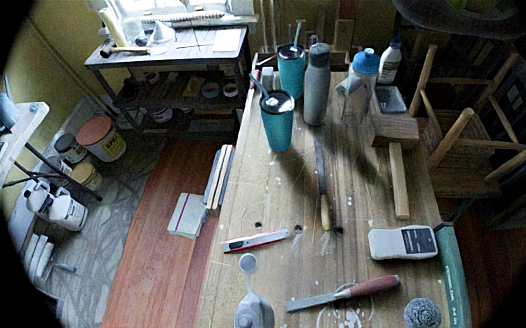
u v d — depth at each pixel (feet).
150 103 4.853
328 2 4.083
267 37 4.737
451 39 3.992
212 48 3.983
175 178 5.364
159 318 3.713
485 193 3.019
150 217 4.836
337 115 2.646
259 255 1.835
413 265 1.698
